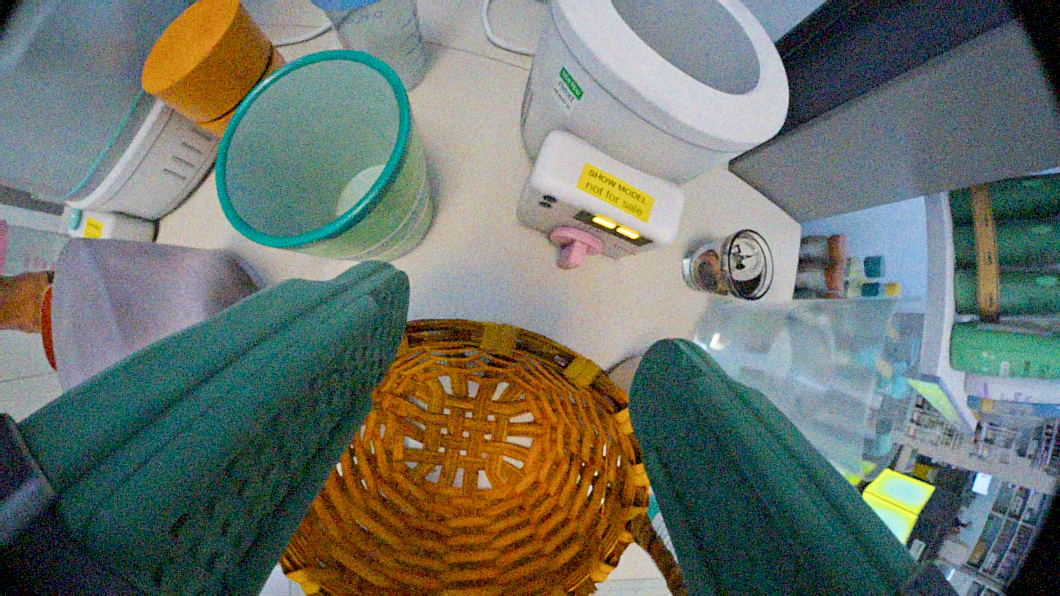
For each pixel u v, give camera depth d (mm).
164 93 78
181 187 156
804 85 146
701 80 142
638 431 70
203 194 177
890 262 305
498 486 200
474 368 188
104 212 112
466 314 204
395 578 123
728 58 116
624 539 117
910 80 61
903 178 114
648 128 104
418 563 139
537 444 204
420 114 201
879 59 77
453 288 203
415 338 115
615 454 143
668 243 143
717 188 231
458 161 204
